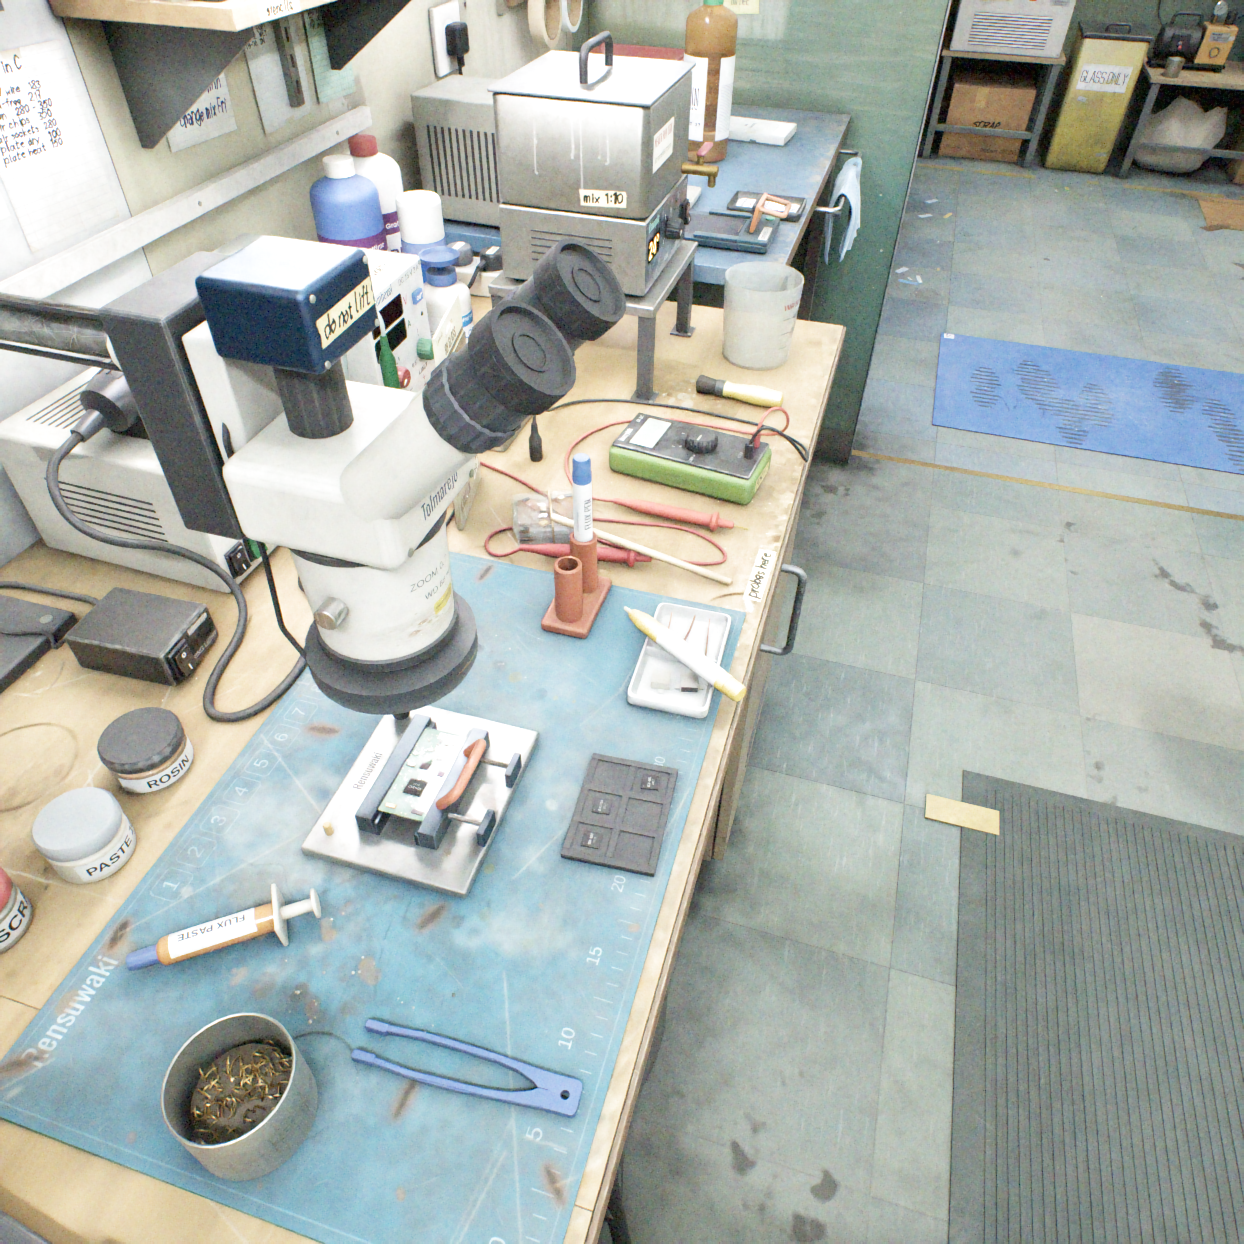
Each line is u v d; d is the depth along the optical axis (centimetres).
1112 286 316.3
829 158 156.7
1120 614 189.1
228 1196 43.7
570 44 176.1
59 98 74.6
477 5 138.0
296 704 67.1
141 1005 50.4
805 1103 117.7
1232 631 185.7
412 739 61.3
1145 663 178.5
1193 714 168.7
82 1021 49.7
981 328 289.9
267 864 57.1
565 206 90.3
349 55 105.5
